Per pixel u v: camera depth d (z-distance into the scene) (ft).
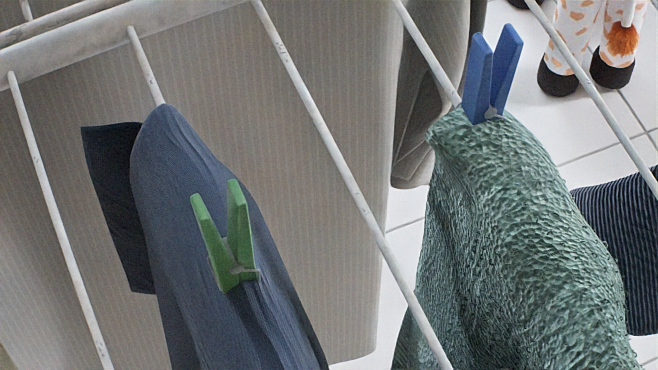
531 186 1.276
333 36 2.508
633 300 1.834
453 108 2.980
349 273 3.436
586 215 1.825
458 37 2.668
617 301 1.236
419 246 4.754
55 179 2.570
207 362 1.300
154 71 2.355
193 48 2.358
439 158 1.405
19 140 2.399
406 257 4.727
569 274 1.227
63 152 2.482
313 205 3.072
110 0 1.370
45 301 2.992
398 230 4.787
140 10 1.411
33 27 1.345
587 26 4.746
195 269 1.264
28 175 2.521
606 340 1.193
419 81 2.870
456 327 1.563
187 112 2.534
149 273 1.791
